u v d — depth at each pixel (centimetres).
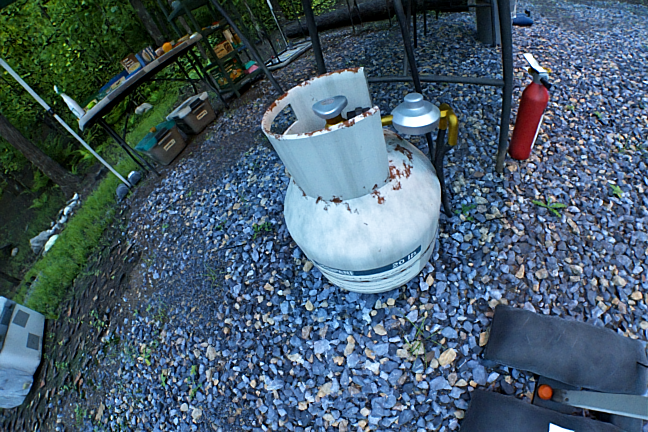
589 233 41.0
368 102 35.0
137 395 56.4
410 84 113.5
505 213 54.6
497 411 26.7
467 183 64.9
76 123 684.7
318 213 33.3
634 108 51.1
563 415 22.0
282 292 65.0
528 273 43.2
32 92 95.2
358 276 37.8
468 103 87.5
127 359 67.6
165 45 130.7
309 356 51.6
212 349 60.5
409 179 31.2
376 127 23.2
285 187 93.3
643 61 62.2
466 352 39.9
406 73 55.1
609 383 20.1
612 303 30.5
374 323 51.4
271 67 236.6
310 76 173.6
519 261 46.1
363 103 35.8
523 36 119.2
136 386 59.0
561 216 46.6
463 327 43.7
